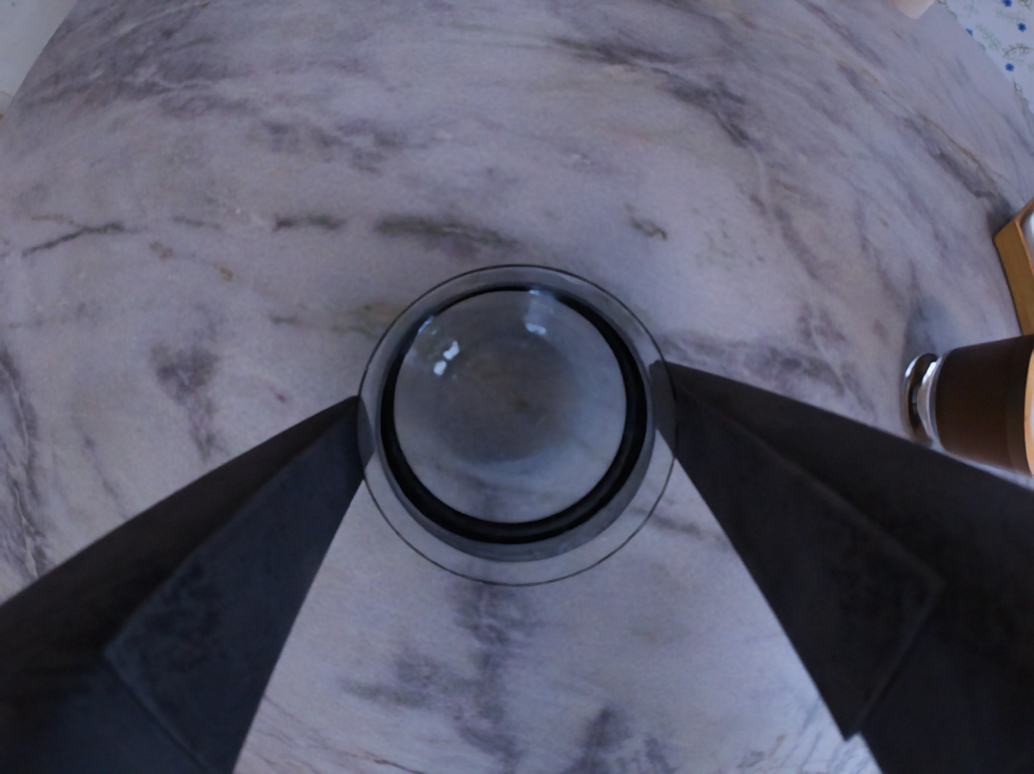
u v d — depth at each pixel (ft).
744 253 0.668
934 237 0.684
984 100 0.690
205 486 0.186
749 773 0.698
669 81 0.657
